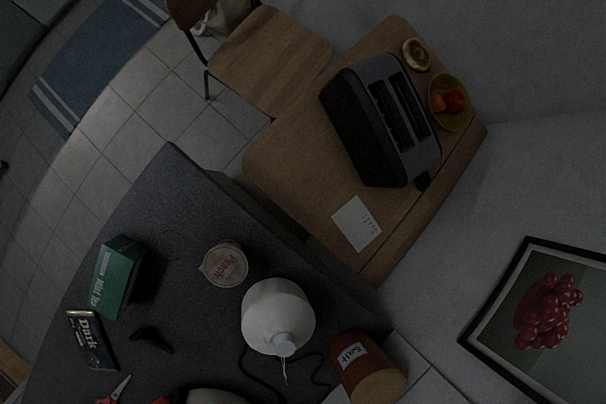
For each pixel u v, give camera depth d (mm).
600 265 228
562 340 222
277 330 312
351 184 618
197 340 414
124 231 365
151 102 1119
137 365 390
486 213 530
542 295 295
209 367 425
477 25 483
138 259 332
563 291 265
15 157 922
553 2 276
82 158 1055
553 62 385
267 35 791
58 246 1060
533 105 528
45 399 332
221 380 434
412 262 639
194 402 368
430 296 511
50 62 911
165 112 1145
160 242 382
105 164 1096
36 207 999
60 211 1048
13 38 641
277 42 803
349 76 414
